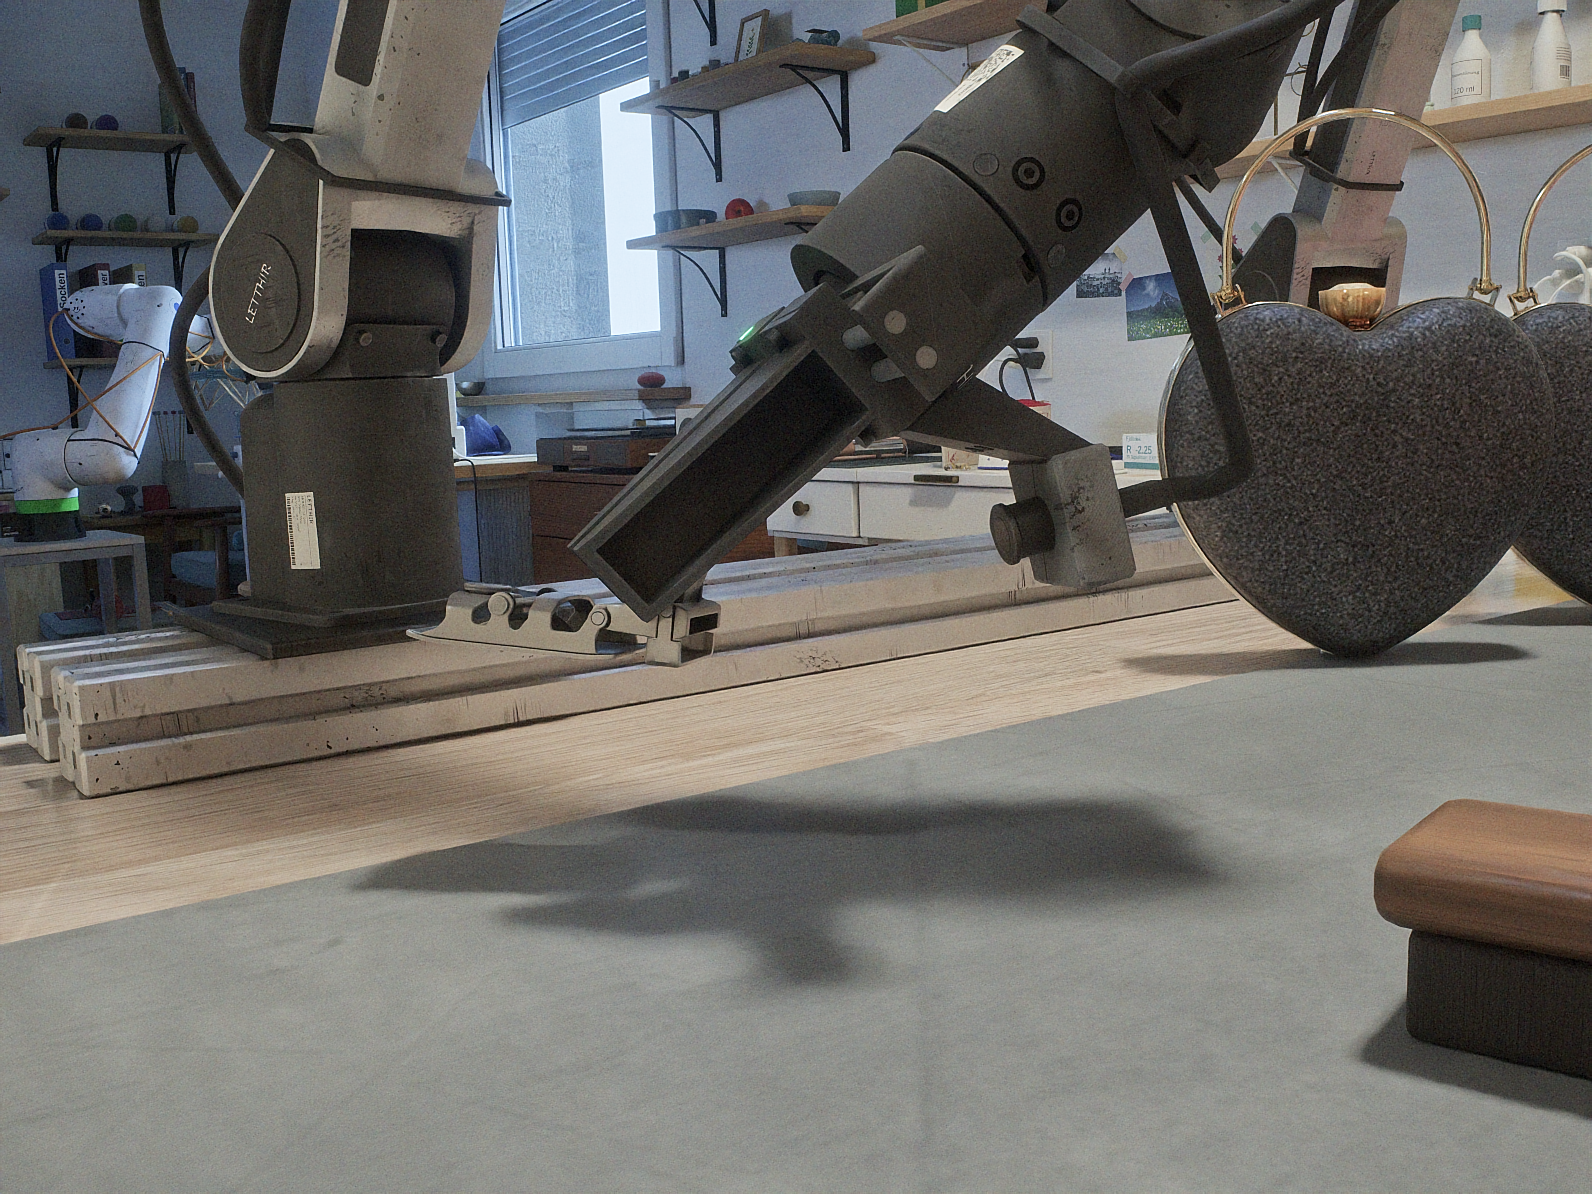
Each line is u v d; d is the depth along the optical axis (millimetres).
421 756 545
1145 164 369
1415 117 886
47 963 343
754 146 3369
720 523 378
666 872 396
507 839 431
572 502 3280
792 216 2960
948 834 421
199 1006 316
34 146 5042
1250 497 630
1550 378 704
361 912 372
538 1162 246
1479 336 621
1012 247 370
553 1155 249
